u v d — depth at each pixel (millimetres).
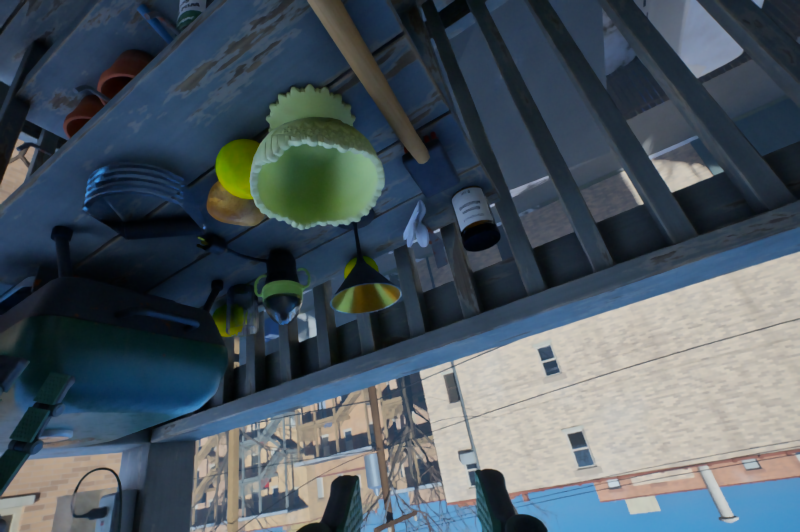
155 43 918
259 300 910
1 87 1085
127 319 582
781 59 609
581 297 614
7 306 667
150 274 727
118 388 545
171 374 610
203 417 970
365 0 376
